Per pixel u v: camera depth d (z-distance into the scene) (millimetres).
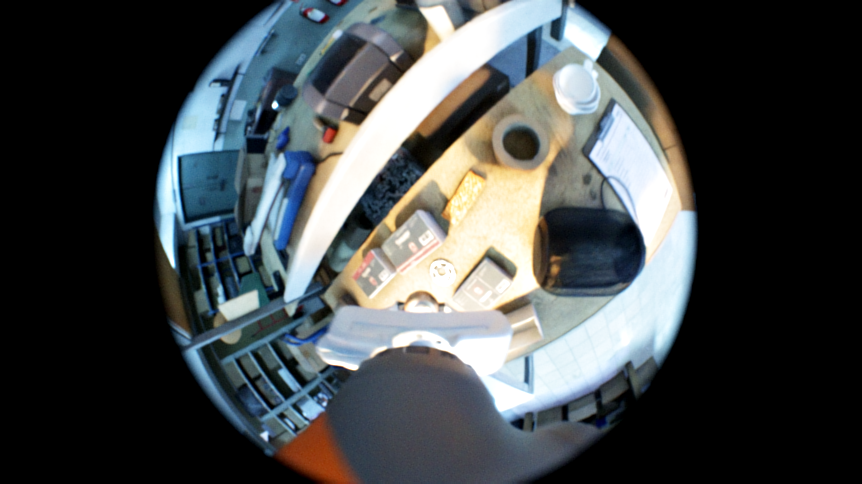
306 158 439
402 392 57
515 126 290
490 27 148
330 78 297
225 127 1049
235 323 340
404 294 517
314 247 437
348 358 124
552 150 295
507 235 372
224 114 891
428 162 972
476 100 554
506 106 314
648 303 551
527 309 356
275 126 617
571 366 961
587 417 517
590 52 426
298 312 2637
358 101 287
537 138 274
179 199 733
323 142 452
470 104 567
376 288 475
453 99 588
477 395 61
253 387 1019
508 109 314
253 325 1891
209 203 1540
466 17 197
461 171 389
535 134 273
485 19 133
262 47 560
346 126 404
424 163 982
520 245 363
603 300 277
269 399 1058
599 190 259
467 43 176
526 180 334
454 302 423
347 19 336
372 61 215
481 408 51
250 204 639
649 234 187
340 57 256
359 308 201
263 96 1037
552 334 350
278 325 2312
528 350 384
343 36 203
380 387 60
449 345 139
